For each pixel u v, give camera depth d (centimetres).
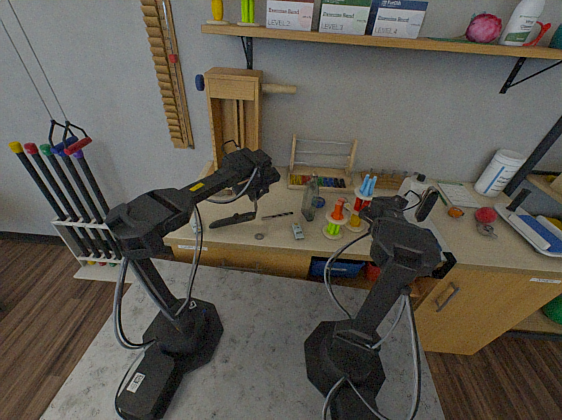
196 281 81.8
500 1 83.9
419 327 116.1
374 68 99.0
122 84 109.4
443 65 96.7
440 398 123.1
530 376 133.1
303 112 111.8
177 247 90.8
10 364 124.0
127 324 69.7
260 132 109.4
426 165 124.2
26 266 168.9
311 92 106.2
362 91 104.6
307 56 97.9
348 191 112.2
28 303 148.9
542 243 86.9
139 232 37.6
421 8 75.9
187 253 92.7
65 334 136.4
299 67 100.5
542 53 74.4
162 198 45.4
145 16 91.7
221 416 55.3
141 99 113.0
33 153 116.0
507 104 104.0
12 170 143.9
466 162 121.8
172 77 104.9
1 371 121.5
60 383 119.1
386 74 100.0
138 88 110.0
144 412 51.0
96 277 163.1
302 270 94.5
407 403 59.1
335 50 96.0
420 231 41.8
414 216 93.0
